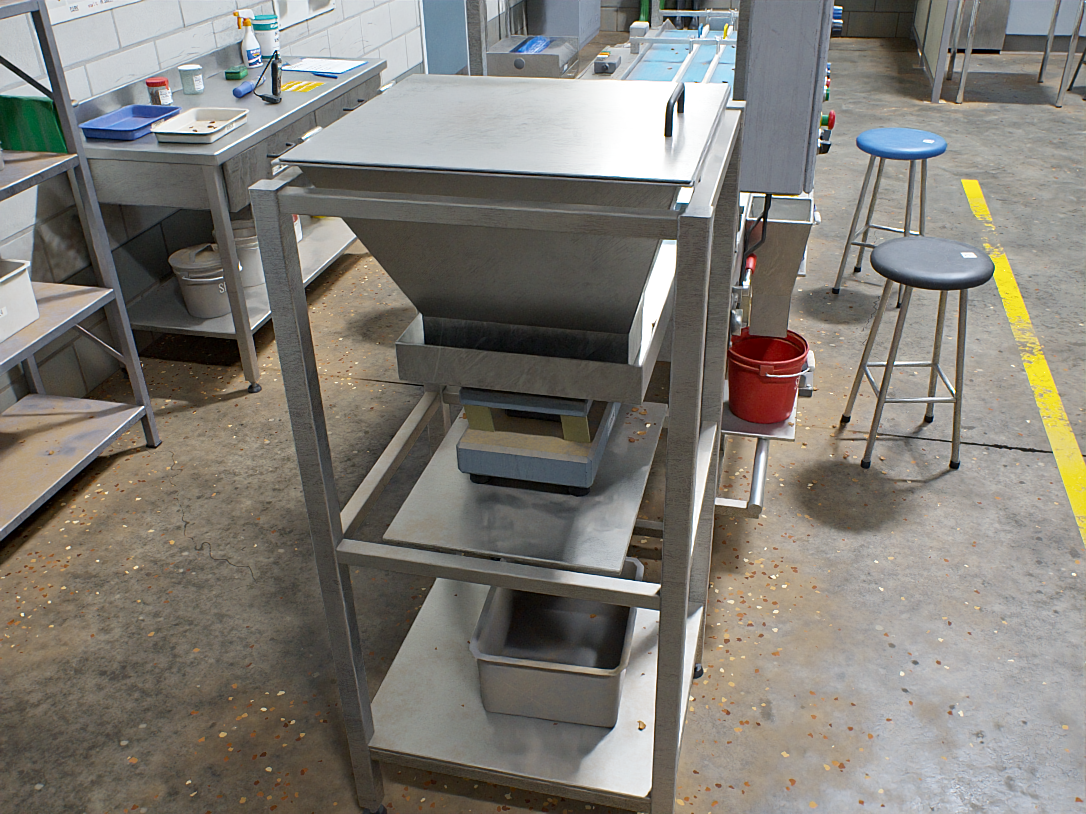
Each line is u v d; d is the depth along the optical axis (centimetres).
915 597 252.4
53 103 274.2
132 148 311.8
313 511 160.0
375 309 408.7
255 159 329.2
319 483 156.7
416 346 161.5
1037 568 260.9
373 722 192.2
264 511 290.3
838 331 381.9
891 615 246.9
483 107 153.8
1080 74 734.6
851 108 666.0
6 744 218.4
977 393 339.3
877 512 283.2
